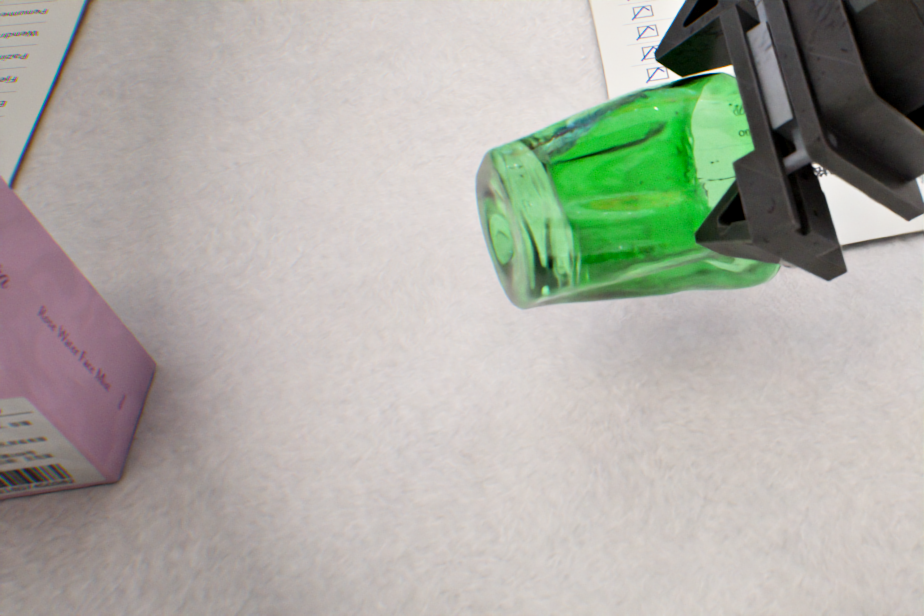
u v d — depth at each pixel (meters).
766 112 0.345
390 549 0.404
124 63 0.585
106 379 0.420
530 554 0.402
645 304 0.479
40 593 0.395
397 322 0.472
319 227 0.508
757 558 0.401
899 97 0.357
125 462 0.429
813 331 0.469
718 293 0.483
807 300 0.480
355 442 0.433
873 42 0.345
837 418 0.440
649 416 0.441
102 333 0.421
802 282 0.487
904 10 0.339
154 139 0.546
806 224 0.334
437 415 0.441
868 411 0.442
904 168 0.371
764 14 0.367
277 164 0.535
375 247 0.501
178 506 0.416
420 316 0.474
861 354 0.461
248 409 0.444
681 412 0.442
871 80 0.351
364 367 0.457
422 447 0.432
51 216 0.513
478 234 0.506
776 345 0.464
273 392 0.449
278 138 0.548
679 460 0.427
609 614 0.387
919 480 0.422
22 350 0.375
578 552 0.402
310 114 0.560
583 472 0.424
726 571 0.397
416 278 0.489
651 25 0.607
